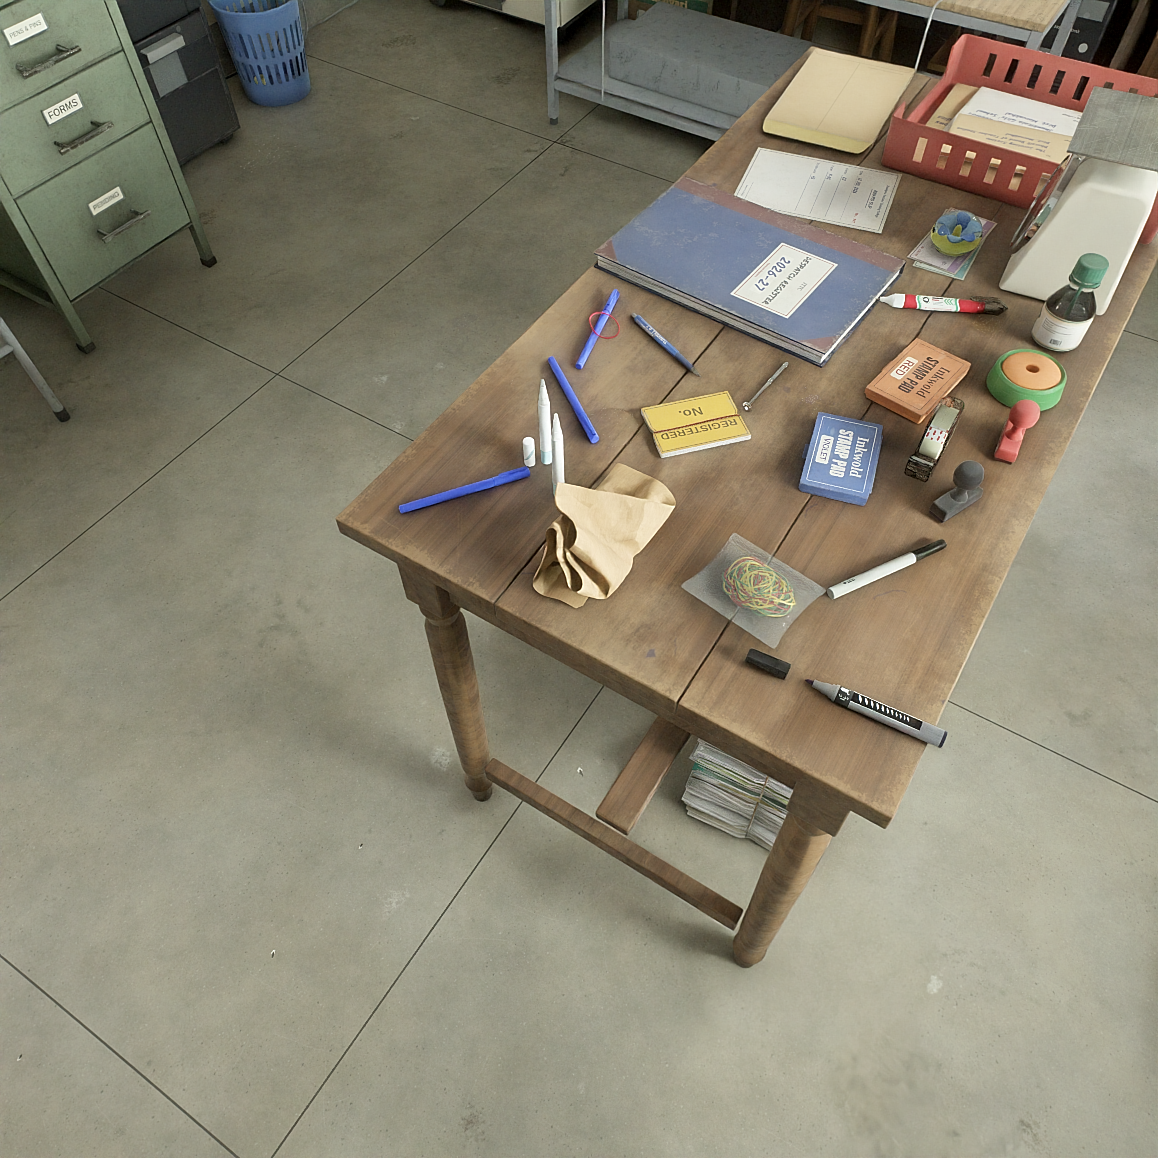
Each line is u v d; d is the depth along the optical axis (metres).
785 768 0.835
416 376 2.239
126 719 1.709
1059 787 1.618
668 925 1.486
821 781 0.817
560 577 0.942
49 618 1.839
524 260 2.500
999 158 1.275
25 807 1.613
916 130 1.309
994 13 2.064
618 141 2.836
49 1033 1.408
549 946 1.469
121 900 1.519
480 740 1.423
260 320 2.362
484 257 2.509
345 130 2.880
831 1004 1.419
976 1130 1.325
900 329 1.163
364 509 1.000
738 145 1.411
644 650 0.894
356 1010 1.419
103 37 2.007
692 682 0.873
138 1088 1.364
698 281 1.188
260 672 1.763
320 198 2.671
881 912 1.497
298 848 1.565
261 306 2.394
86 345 2.278
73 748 1.676
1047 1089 1.355
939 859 1.546
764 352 1.141
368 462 2.076
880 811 0.799
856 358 1.133
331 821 1.591
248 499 2.015
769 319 1.143
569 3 3.080
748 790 1.438
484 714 1.707
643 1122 1.331
